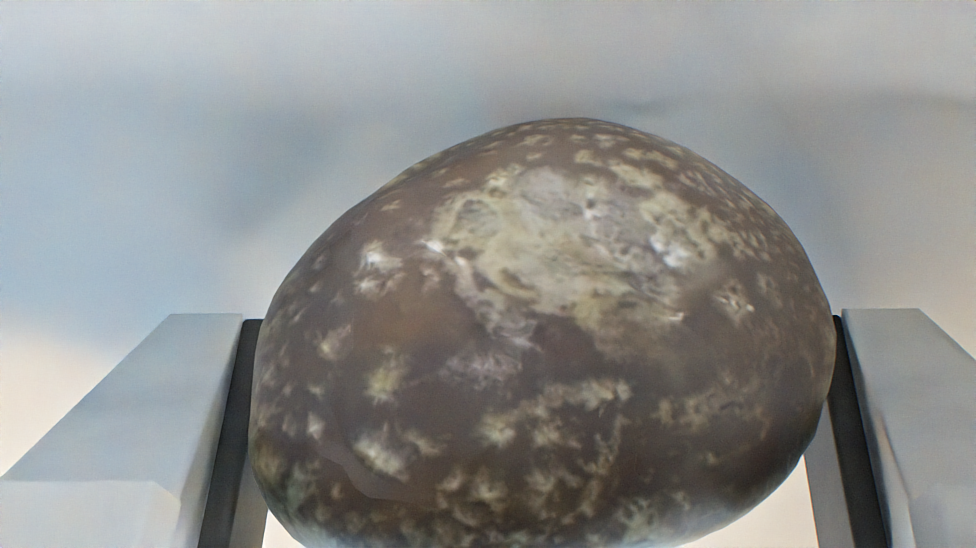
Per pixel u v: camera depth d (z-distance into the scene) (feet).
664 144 0.496
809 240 0.546
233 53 0.516
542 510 0.462
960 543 0.397
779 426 0.472
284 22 0.510
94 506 0.426
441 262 0.475
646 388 0.461
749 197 0.495
